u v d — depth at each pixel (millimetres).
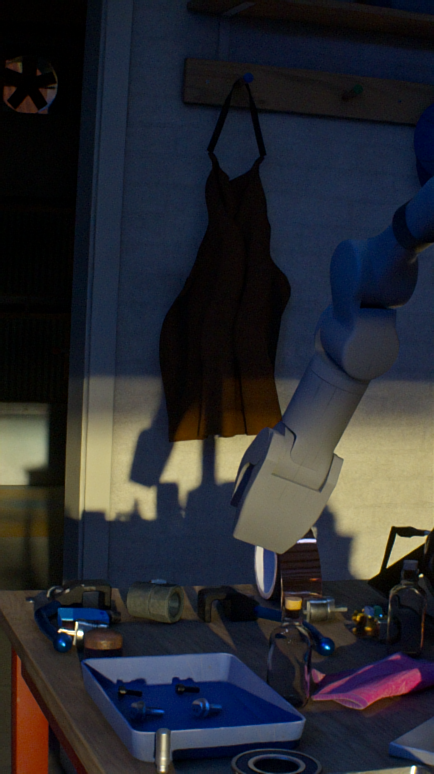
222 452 2931
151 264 2830
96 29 2770
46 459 6895
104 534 2849
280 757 999
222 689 1204
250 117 2866
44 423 6870
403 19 2761
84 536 2836
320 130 2923
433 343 3074
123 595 1547
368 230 2988
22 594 1523
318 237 2950
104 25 2732
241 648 1352
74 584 1452
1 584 4734
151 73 2782
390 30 2903
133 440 2860
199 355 2833
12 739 1511
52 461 6906
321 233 2951
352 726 1124
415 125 2998
